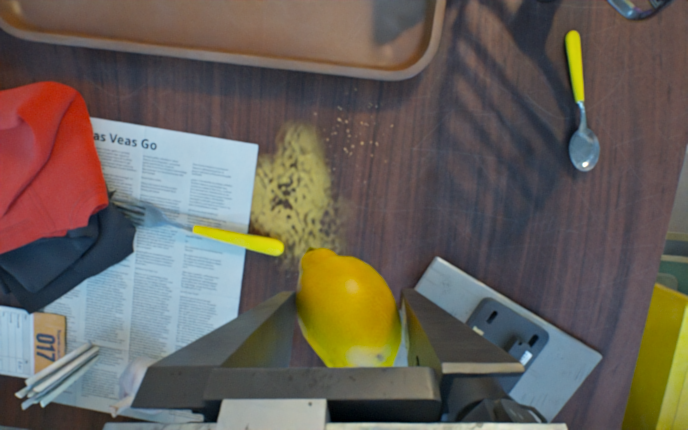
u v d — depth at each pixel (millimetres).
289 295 172
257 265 385
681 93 334
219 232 369
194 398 83
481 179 357
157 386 86
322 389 78
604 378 380
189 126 367
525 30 334
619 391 381
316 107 356
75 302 403
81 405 423
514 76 341
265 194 372
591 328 373
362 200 367
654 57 331
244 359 106
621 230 356
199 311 396
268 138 364
